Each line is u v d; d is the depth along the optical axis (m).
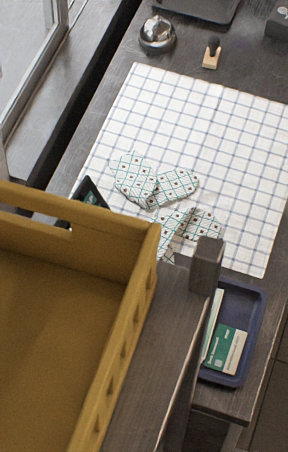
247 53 1.820
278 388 2.382
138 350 0.906
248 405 1.396
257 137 1.695
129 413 0.868
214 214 1.593
